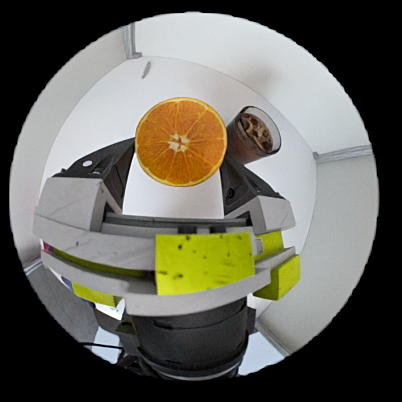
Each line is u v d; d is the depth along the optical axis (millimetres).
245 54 115
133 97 180
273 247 57
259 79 191
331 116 100
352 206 109
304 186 293
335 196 210
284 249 56
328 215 232
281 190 260
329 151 230
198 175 91
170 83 197
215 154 85
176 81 199
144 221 50
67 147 147
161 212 201
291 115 252
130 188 189
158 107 64
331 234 191
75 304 351
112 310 166
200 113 69
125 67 159
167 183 90
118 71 156
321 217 267
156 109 64
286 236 271
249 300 254
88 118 157
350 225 104
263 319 247
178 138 76
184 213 209
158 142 76
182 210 208
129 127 184
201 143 80
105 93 160
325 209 255
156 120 68
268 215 55
